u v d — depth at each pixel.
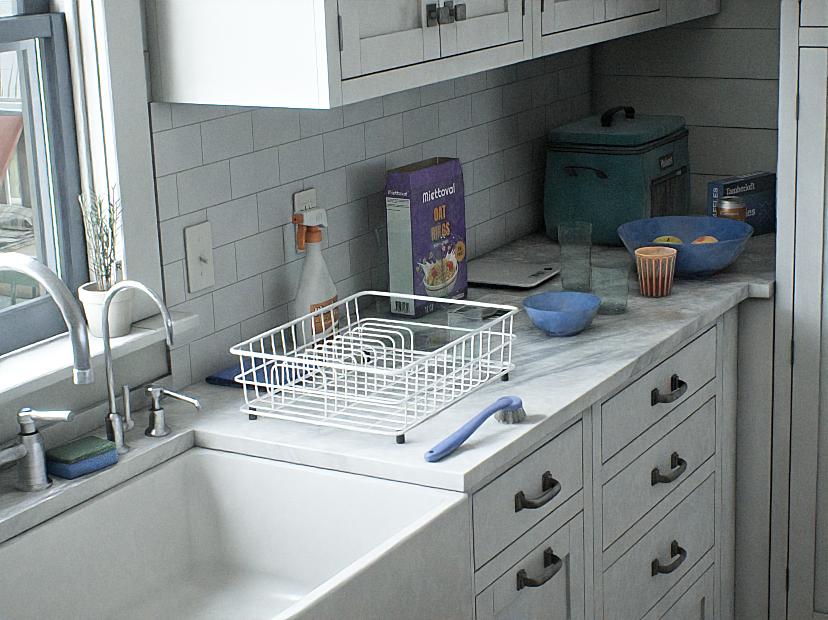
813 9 3.227
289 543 2.550
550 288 3.415
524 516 2.640
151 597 2.534
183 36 2.629
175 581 2.584
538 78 3.908
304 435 2.559
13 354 2.524
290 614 2.002
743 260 3.594
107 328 2.468
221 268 2.888
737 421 3.523
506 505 2.579
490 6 2.958
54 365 2.456
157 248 2.710
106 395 2.665
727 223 3.562
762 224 3.836
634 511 3.057
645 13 3.566
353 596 2.115
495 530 2.553
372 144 3.286
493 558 2.559
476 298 3.357
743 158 4.024
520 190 3.882
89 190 2.622
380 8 2.635
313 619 2.036
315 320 2.964
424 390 2.762
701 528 3.394
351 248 3.255
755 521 3.558
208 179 2.831
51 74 2.559
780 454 3.490
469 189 3.660
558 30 3.194
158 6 2.640
